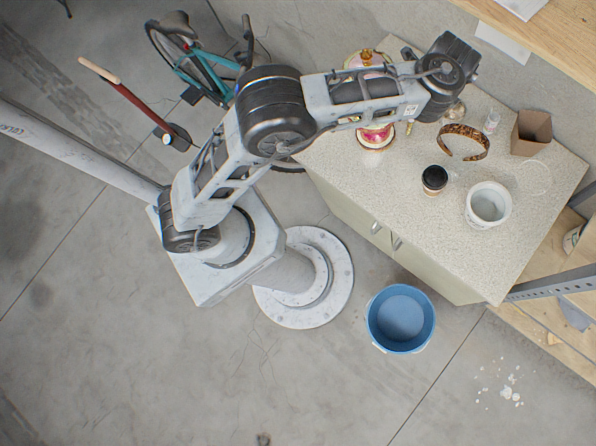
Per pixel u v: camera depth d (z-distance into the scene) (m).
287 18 1.460
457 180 1.019
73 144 0.570
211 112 1.956
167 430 1.618
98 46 2.044
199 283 0.879
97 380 1.651
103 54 2.031
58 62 2.017
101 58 2.025
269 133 0.452
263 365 1.699
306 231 1.786
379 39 1.204
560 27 0.595
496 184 0.903
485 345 1.746
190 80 1.724
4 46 2.040
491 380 1.713
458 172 1.024
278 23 1.549
